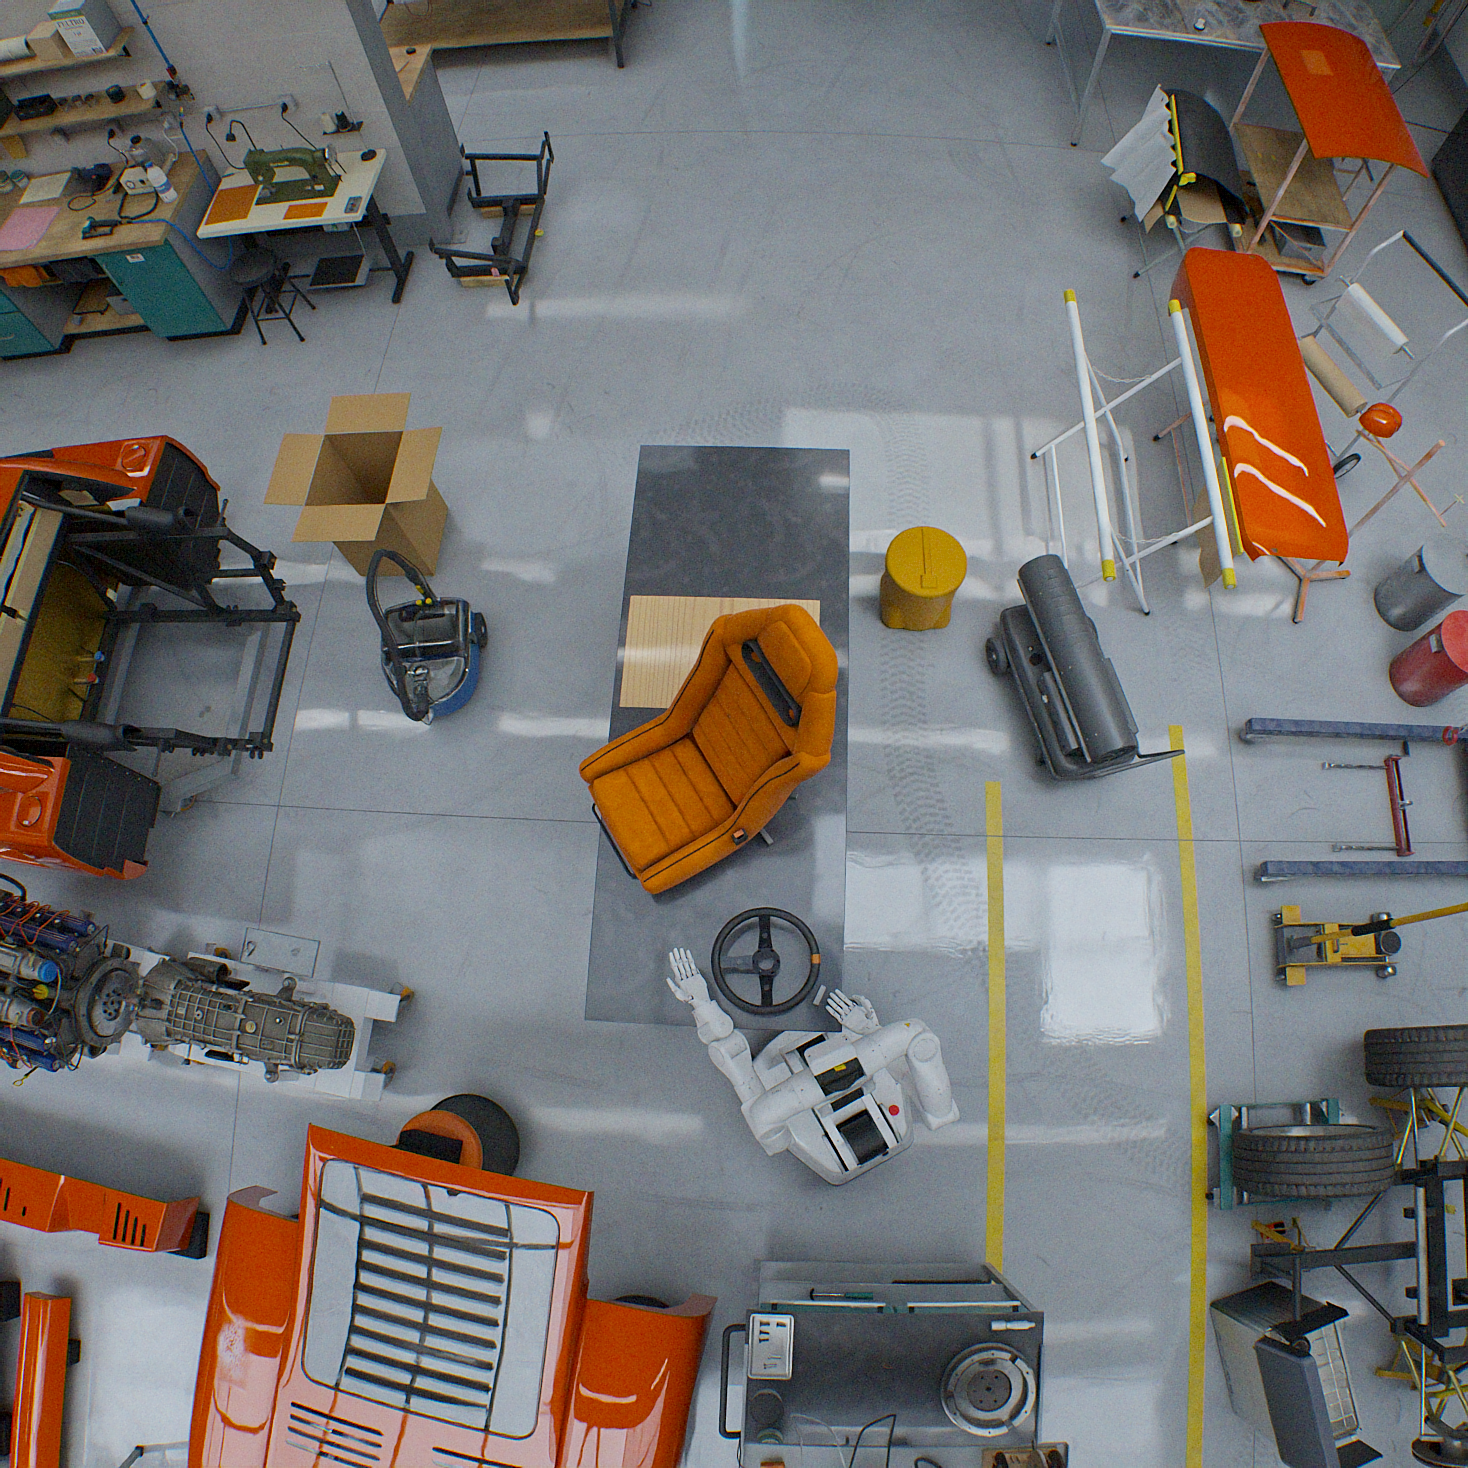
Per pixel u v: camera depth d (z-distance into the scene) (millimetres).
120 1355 3338
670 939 3166
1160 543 3793
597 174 5407
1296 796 4063
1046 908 3934
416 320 5046
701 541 3648
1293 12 4701
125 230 4237
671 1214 3567
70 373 5062
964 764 4144
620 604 4423
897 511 4559
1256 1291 3329
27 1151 3616
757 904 3199
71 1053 3134
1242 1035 3733
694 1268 3496
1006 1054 3745
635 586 3591
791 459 3763
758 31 5907
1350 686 4230
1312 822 4022
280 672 3904
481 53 5920
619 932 3176
